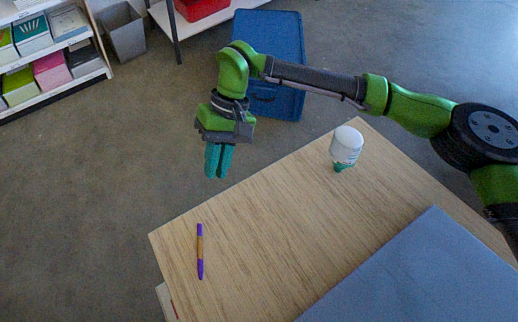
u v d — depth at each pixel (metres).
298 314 0.512
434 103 0.417
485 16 2.008
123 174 1.692
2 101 2.005
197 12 2.171
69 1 2.209
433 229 0.547
